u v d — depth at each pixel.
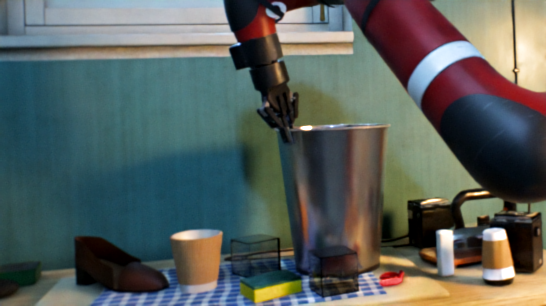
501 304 1.225
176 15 1.817
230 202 1.722
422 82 0.805
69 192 1.626
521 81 1.933
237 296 1.260
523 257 1.378
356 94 1.808
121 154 1.656
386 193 1.828
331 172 1.345
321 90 1.784
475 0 1.898
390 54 0.853
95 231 1.640
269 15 1.302
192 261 1.284
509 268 1.306
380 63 1.826
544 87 1.951
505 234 1.322
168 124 1.685
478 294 1.252
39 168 1.609
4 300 1.346
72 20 1.751
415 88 0.817
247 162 1.734
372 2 0.884
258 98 1.742
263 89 1.318
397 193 1.836
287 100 1.359
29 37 1.580
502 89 0.766
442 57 0.799
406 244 1.704
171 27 1.813
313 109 1.778
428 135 1.860
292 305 1.195
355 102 1.808
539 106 0.754
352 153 1.351
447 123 0.777
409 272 1.396
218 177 1.715
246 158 1.733
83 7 1.782
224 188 1.719
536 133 0.729
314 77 1.780
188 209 1.696
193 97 1.701
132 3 1.813
